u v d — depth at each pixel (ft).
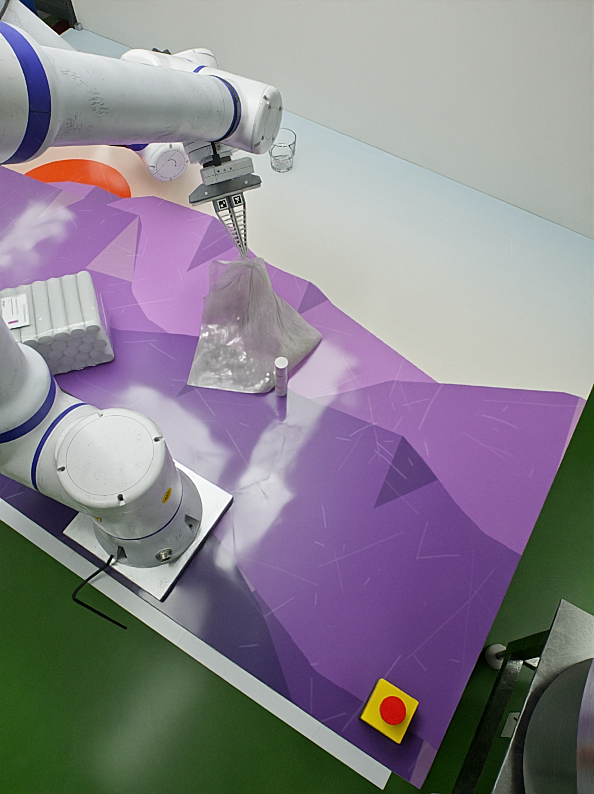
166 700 5.265
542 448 3.897
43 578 5.760
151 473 2.695
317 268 4.612
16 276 4.499
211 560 3.482
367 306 4.441
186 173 5.107
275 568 3.469
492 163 4.822
